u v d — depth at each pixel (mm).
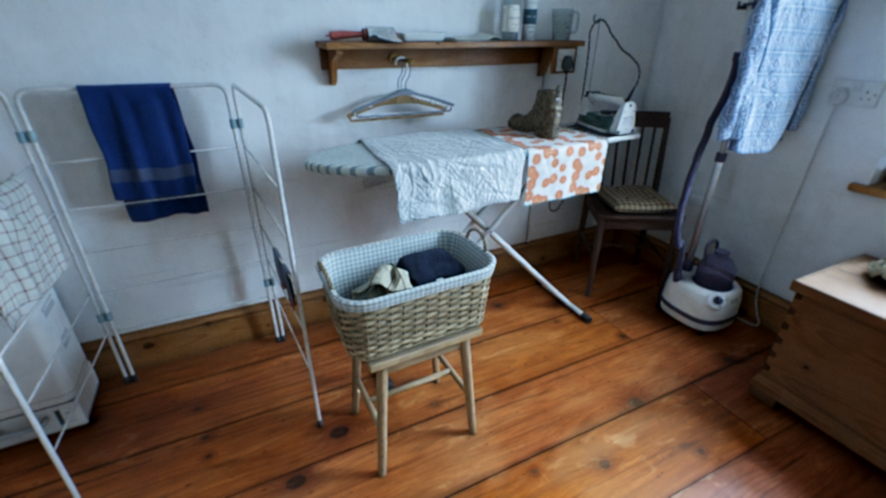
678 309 1997
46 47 1275
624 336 1964
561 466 1384
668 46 2212
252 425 1512
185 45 1410
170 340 1758
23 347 1314
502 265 2402
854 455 1442
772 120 1645
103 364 1683
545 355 1844
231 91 1516
